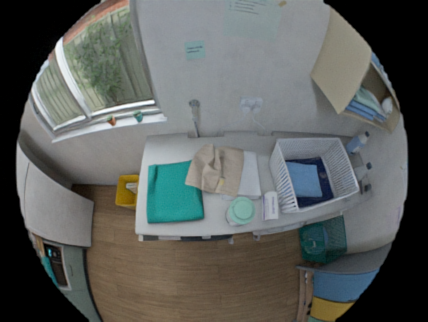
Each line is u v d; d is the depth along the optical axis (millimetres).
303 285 1110
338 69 345
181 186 762
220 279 1255
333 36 274
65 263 727
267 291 1169
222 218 701
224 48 465
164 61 494
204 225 684
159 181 768
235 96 693
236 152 834
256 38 418
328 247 1249
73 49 988
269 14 312
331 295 556
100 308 840
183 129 898
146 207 676
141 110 774
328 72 409
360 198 727
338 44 275
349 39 191
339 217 1139
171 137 907
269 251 1384
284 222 689
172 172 794
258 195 726
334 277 634
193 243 1426
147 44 409
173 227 674
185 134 919
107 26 990
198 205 694
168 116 786
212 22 363
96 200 1567
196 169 782
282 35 388
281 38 402
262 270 1290
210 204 731
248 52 479
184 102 709
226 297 1157
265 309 1055
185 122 843
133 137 914
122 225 1461
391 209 429
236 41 436
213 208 722
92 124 774
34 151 751
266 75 577
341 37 231
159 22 336
